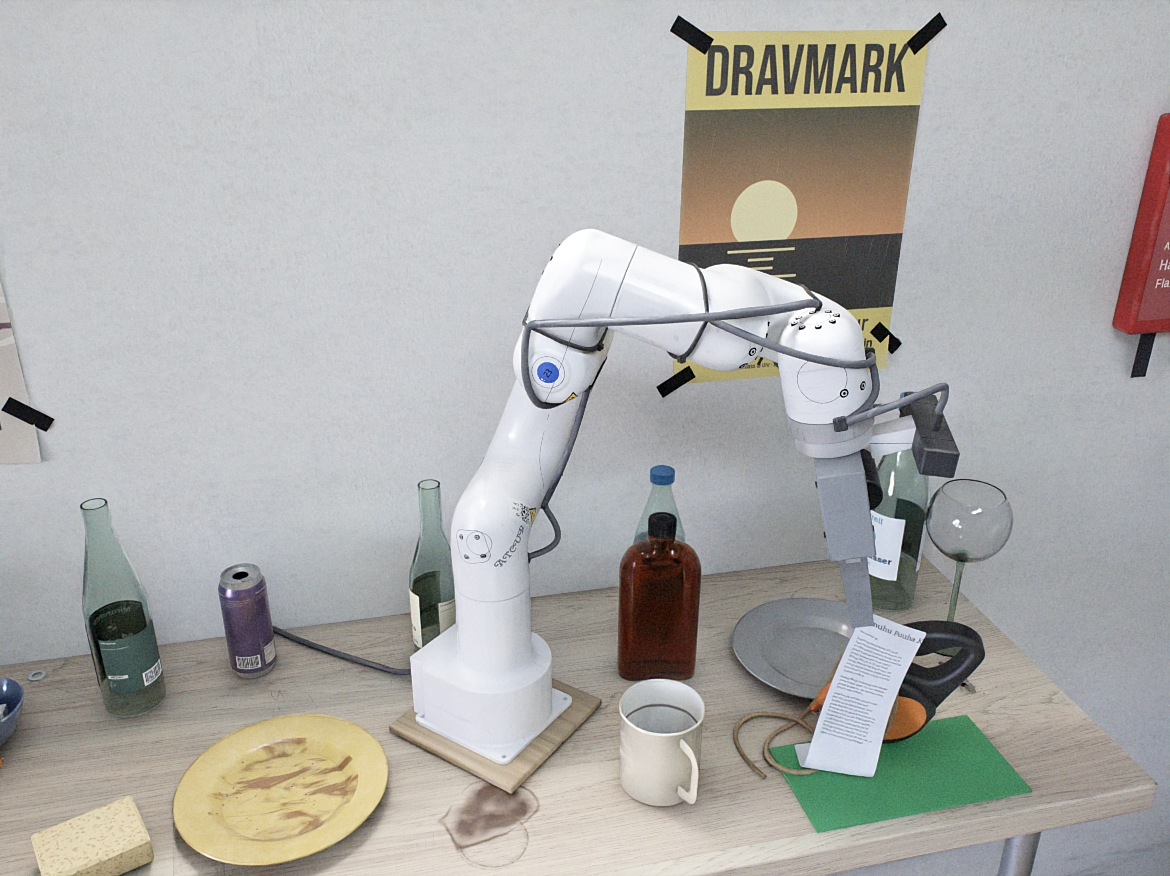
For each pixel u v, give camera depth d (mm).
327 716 1142
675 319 862
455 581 1077
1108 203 1368
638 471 1363
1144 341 1449
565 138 1162
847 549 939
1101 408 1508
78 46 1012
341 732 1124
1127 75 1298
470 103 1122
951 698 1213
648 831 1023
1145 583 1679
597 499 1365
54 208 1066
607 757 1118
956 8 1210
